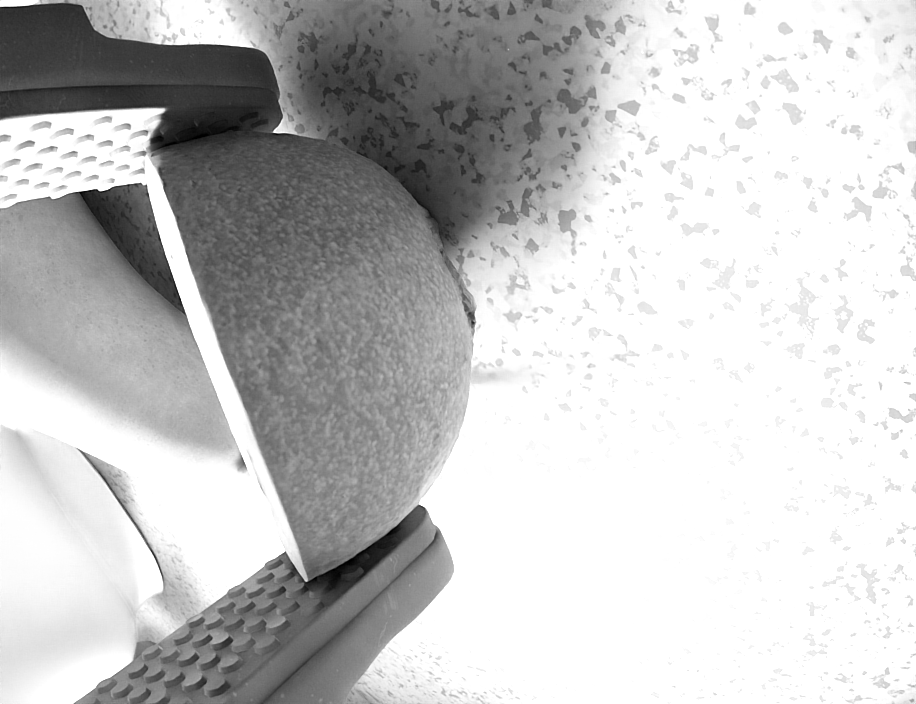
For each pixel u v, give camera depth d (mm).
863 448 82
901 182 63
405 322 71
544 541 125
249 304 63
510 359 106
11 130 54
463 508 131
